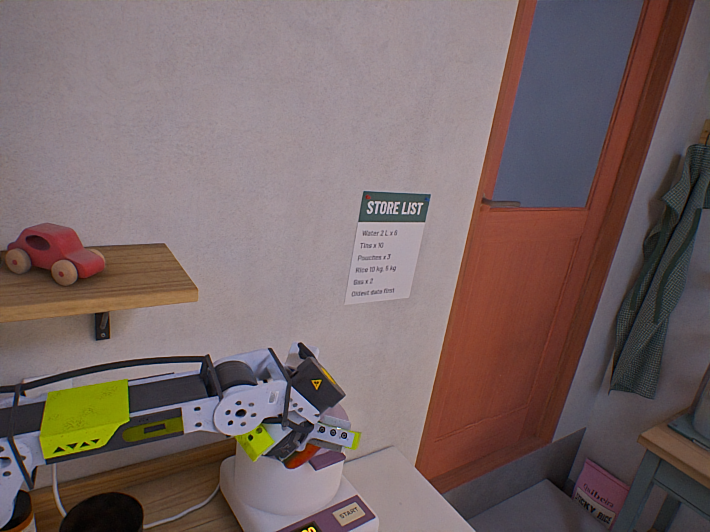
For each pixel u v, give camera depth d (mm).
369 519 834
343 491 889
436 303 1267
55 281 624
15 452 416
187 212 827
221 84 784
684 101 1609
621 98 1516
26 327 750
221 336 949
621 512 1509
